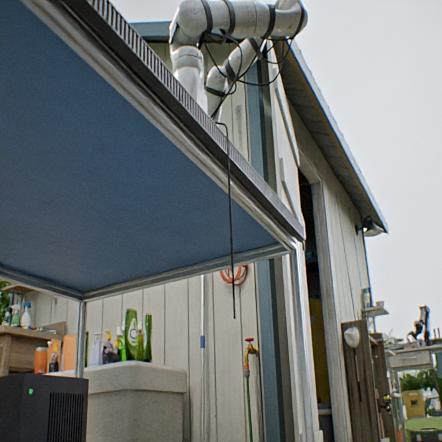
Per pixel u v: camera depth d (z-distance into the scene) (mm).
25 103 1032
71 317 3555
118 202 1494
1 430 1224
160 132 1157
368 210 5699
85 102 1039
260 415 2558
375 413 3770
